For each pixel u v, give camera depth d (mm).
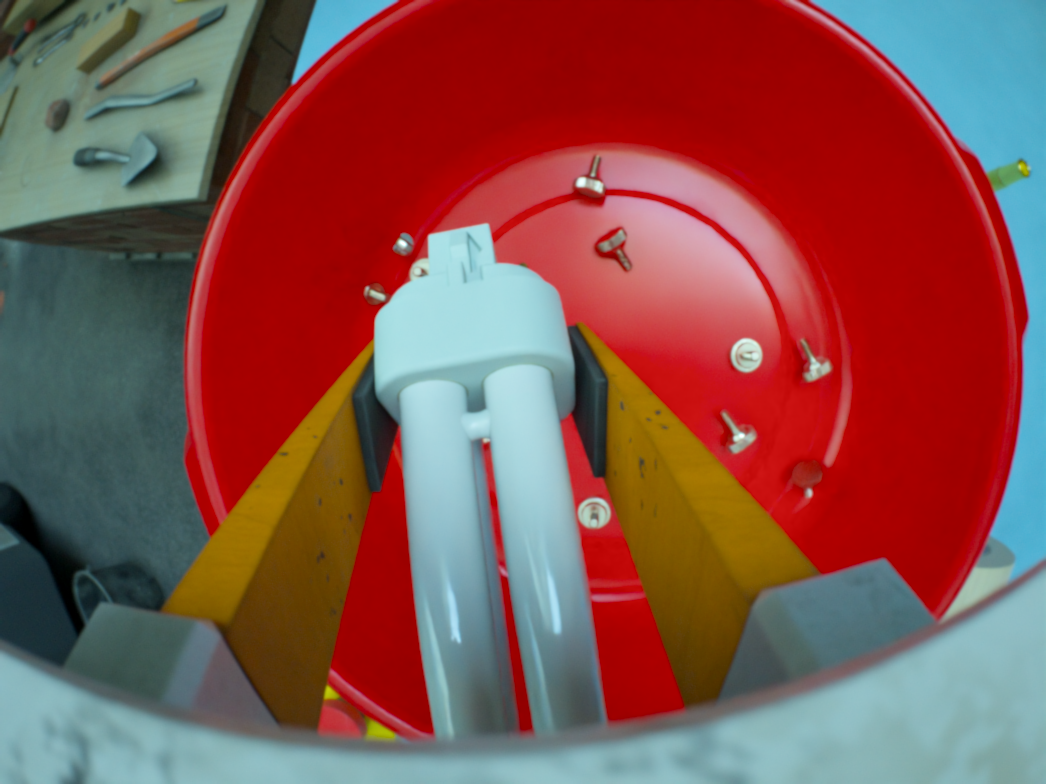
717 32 196
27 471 1511
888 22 269
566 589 72
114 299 1342
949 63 262
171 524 1351
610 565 326
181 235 881
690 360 309
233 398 224
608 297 313
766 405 304
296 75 339
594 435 91
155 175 448
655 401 75
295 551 52
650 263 308
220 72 430
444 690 67
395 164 270
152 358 1324
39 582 1079
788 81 203
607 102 281
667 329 309
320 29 334
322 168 229
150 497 1359
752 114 245
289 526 52
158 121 445
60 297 1399
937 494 197
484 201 320
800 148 243
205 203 581
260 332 239
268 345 246
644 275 309
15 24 420
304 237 247
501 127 292
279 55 539
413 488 81
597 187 291
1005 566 179
